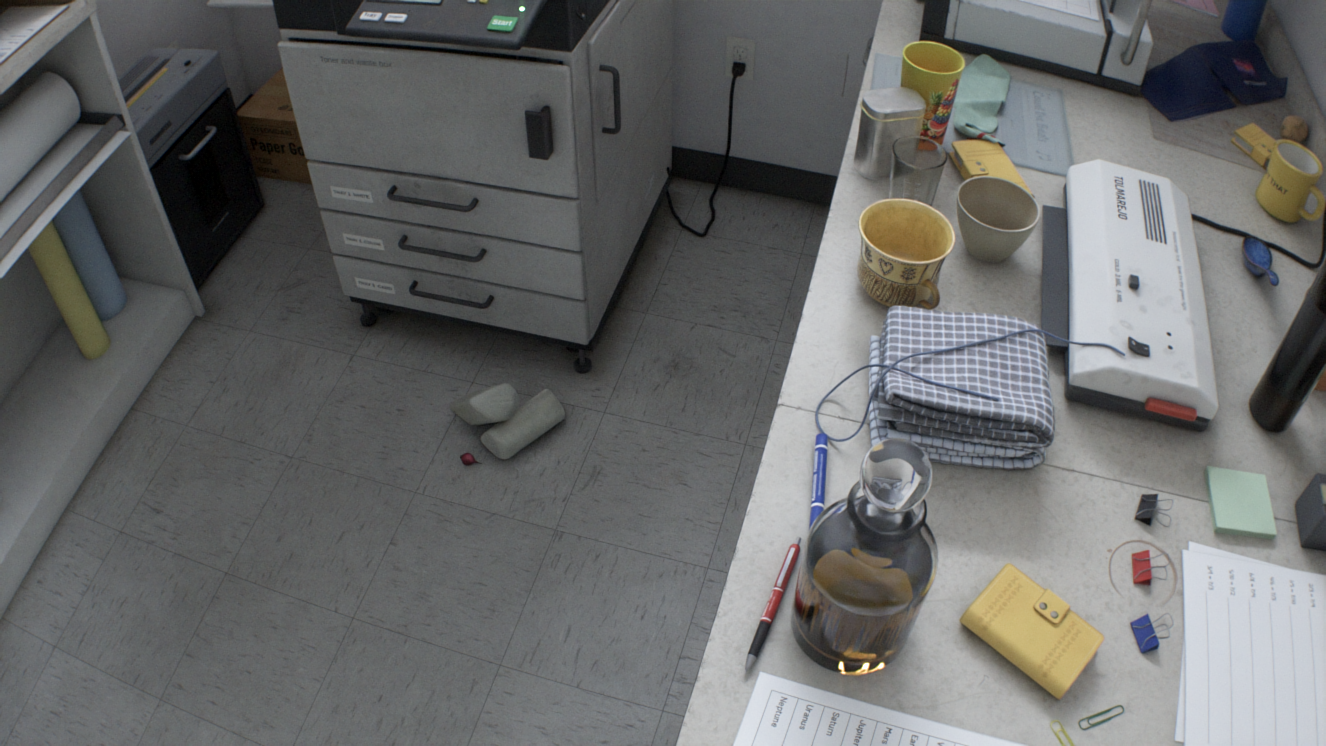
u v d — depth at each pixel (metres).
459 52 1.689
